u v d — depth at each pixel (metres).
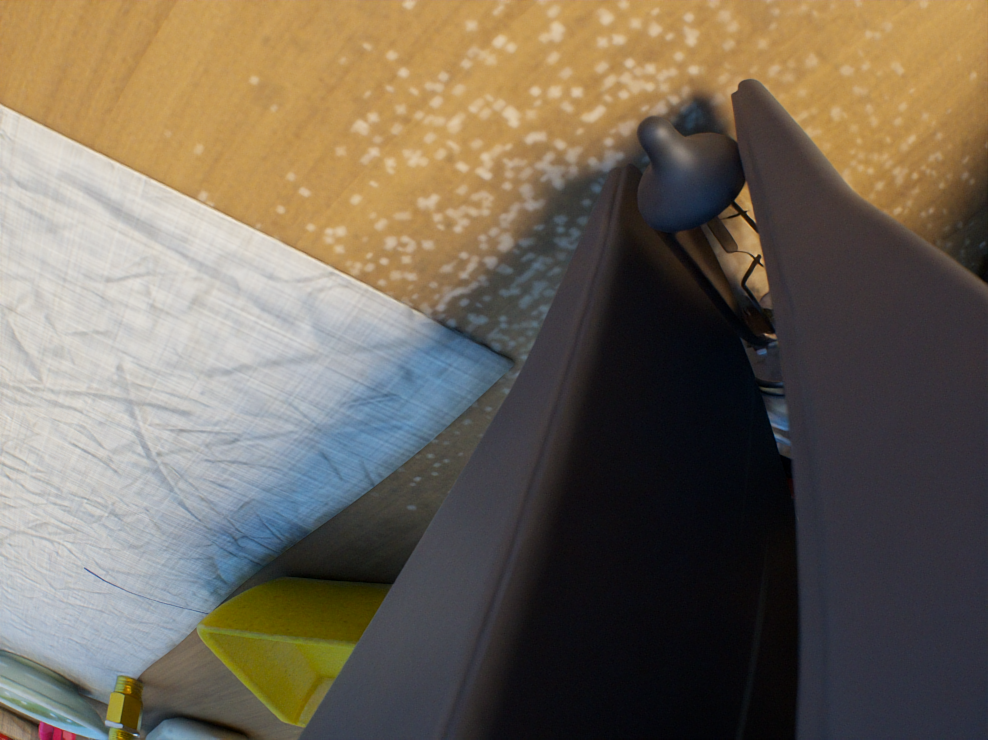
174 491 0.119
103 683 0.255
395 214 0.075
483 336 0.089
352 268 0.081
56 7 0.052
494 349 0.091
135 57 0.058
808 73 0.059
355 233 0.077
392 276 0.082
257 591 0.134
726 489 0.055
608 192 0.063
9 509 0.132
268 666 0.155
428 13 0.057
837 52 0.056
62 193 0.069
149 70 0.060
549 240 0.077
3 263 0.077
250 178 0.071
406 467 0.111
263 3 0.055
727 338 0.065
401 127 0.067
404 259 0.080
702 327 0.062
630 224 0.060
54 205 0.071
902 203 0.069
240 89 0.062
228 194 0.072
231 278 0.081
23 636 0.220
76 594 0.168
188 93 0.062
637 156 0.068
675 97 0.063
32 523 0.136
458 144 0.068
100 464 0.114
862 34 0.054
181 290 0.082
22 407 0.102
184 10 0.055
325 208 0.074
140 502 0.123
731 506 0.055
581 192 0.072
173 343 0.089
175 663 0.210
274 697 0.165
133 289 0.082
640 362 0.052
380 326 0.087
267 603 0.130
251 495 0.118
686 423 0.054
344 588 0.138
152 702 0.272
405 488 0.116
